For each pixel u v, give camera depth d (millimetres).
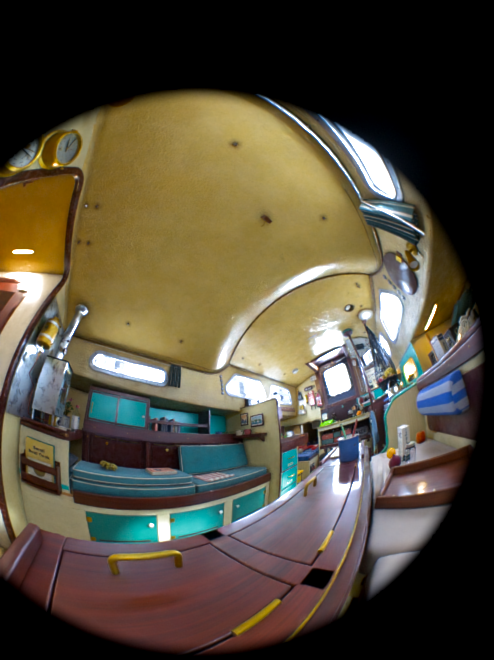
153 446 1149
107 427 1006
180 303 994
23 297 387
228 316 1122
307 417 2205
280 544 70
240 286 883
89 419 951
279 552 57
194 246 634
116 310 936
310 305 1027
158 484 728
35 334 463
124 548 67
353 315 905
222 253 671
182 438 1298
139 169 165
